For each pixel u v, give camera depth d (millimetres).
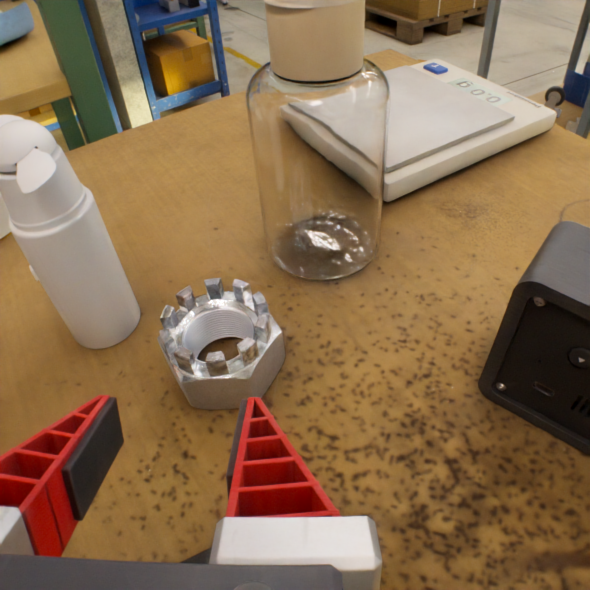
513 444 185
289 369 215
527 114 335
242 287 203
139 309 240
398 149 294
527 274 154
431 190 304
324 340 225
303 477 99
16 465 102
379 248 268
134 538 165
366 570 73
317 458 185
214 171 329
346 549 75
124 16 1813
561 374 166
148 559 160
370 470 181
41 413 202
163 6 2098
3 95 381
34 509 87
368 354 219
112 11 1776
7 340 231
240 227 285
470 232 274
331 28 168
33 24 485
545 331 160
